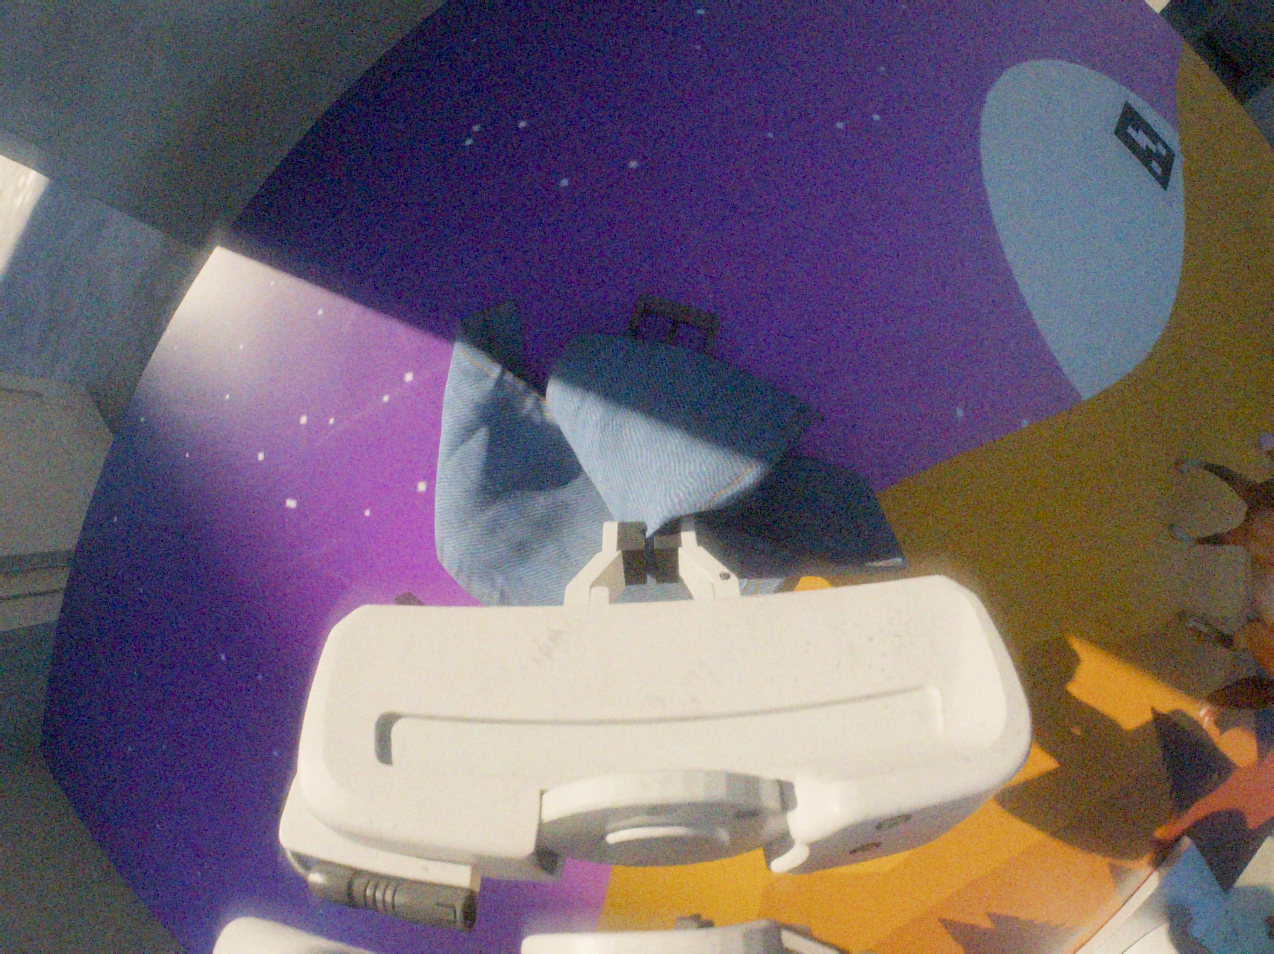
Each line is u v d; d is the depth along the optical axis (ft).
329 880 0.294
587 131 0.962
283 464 1.003
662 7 0.957
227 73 1.338
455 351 0.890
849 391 0.909
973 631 0.410
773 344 0.922
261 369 1.015
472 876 0.321
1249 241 0.787
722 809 0.307
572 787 0.320
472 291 0.972
